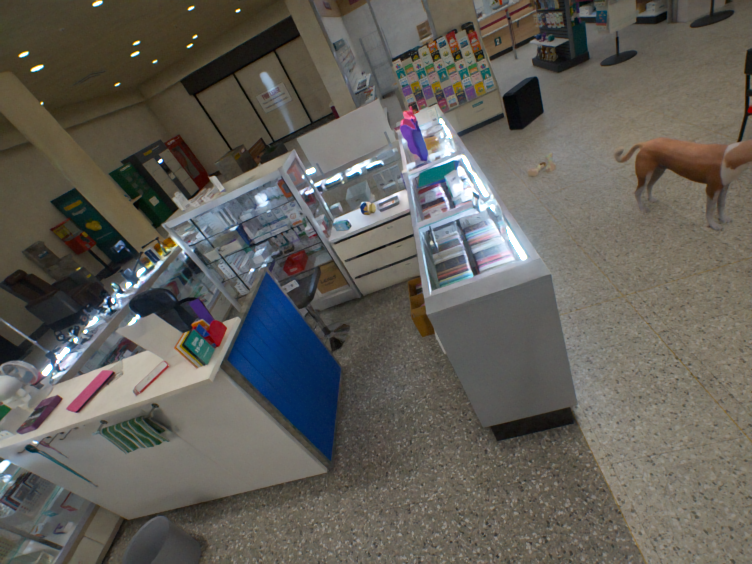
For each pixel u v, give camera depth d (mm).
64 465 1994
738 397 1602
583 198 3160
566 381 1596
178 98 11792
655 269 2293
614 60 5312
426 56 5417
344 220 3043
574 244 2770
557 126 4486
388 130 3429
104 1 4428
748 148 1981
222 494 2317
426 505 1797
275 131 12355
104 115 10066
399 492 1899
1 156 7292
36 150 7986
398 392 2396
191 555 2037
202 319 1568
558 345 1464
